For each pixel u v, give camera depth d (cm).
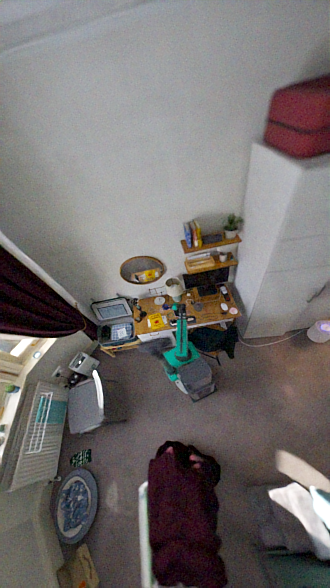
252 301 199.7
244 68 100.8
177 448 195.5
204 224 177.2
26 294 167.2
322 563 136.8
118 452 220.5
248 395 230.8
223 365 257.1
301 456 190.8
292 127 92.9
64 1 74.9
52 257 189.4
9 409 185.8
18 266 171.9
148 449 217.0
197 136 122.4
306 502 151.0
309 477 181.2
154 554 122.8
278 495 163.4
